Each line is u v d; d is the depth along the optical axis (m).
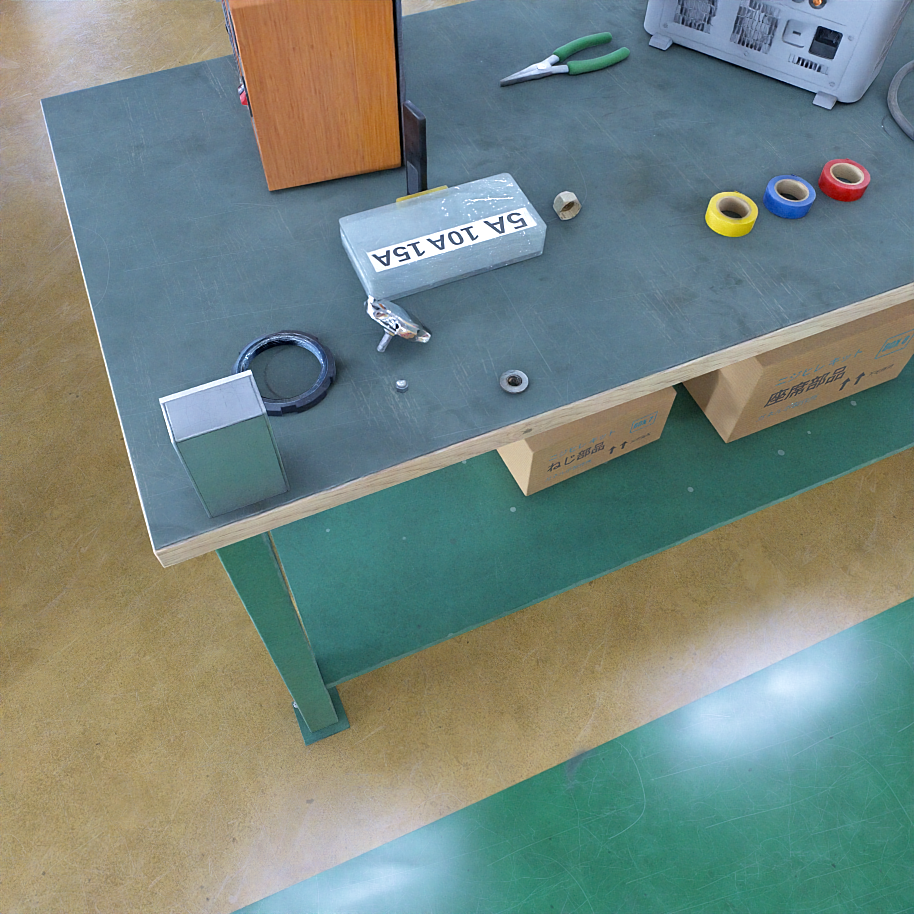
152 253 0.903
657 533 1.415
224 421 0.638
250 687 1.453
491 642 1.505
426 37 1.138
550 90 1.076
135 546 1.597
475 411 0.795
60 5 2.635
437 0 2.672
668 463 1.492
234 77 1.082
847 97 1.059
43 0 2.651
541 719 1.432
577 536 1.410
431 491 1.453
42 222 2.082
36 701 1.432
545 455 1.359
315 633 1.310
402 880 1.290
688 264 0.907
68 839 1.313
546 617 1.533
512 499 1.447
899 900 1.282
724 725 1.429
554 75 1.094
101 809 1.339
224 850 1.310
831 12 0.995
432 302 0.870
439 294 0.876
